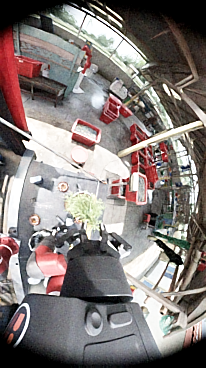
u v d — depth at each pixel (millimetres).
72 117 1579
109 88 2656
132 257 2401
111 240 148
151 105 4181
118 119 2649
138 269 2709
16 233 420
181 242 1158
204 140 2036
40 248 216
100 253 94
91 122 1891
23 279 311
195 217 2885
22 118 291
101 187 1000
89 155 1774
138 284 748
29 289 260
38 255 175
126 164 2490
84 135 1384
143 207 2899
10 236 380
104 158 2008
